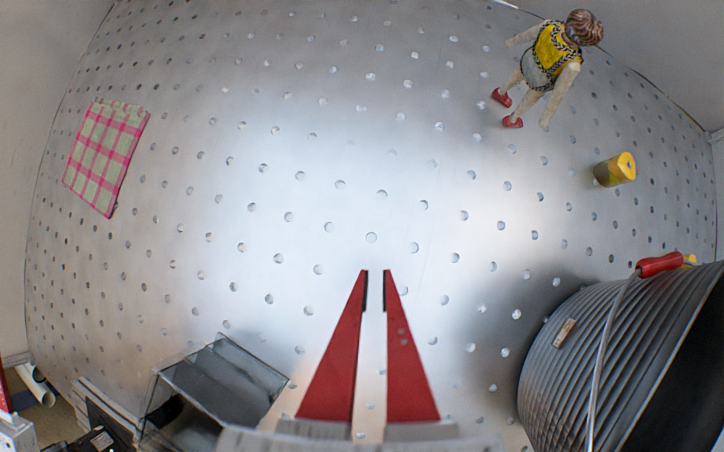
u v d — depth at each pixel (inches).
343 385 3.76
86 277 13.56
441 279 12.94
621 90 13.43
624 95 13.40
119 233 13.67
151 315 13.22
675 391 7.78
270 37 14.29
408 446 2.08
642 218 12.73
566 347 9.11
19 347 12.04
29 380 24.44
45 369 13.11
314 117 13.74
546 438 7.53
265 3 14.58
